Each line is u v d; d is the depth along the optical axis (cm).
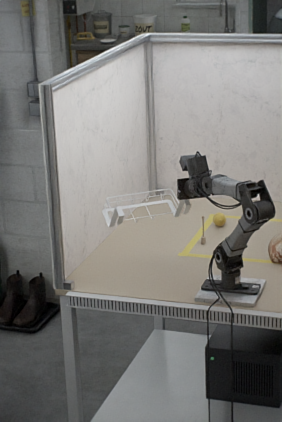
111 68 356.1
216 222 368.3
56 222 310.1
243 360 359.8
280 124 386.1
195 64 389.3
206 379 367.8
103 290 316.1
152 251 348.4
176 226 373.1
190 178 319.1
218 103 391.6
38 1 459.3
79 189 333.5
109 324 490.5
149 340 420.6
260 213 283.0
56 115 309.5
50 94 296.4
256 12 403.2
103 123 352.0
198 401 369.1
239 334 372.2
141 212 390.8
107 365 448.2
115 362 450.8
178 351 409.5
